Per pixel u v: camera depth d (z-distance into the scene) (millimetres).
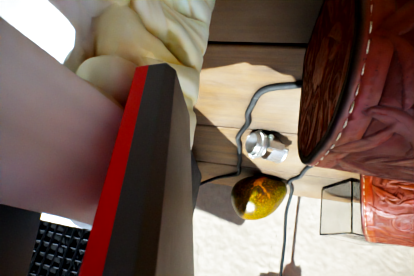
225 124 328
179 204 52
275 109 276
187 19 102
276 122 299
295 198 627
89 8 72
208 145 400
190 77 95
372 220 278
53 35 107
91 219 56
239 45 206
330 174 410
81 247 228
